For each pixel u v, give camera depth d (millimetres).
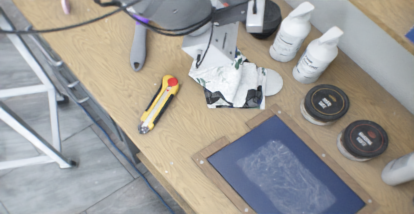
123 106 973
